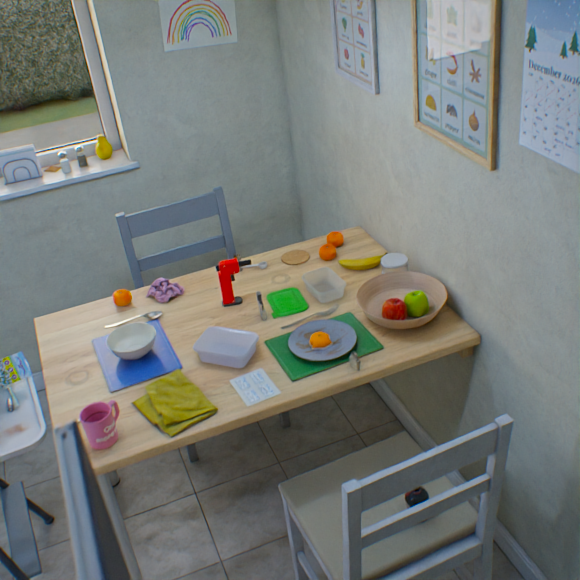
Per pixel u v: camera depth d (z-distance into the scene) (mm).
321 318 2317
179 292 2516
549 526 2106
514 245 1870
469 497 1792
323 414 3049
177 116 3051
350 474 2144
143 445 1922
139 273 2906
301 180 3318
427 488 2069
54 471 2940
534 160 1695
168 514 2691
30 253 3090
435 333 2189
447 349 2136
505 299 1983
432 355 2125
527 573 2285
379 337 2202
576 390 1796
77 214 3087
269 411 1998
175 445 1934
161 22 2858
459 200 2063
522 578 2319
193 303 2471
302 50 2858
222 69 3029
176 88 2997
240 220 3377
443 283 2297
